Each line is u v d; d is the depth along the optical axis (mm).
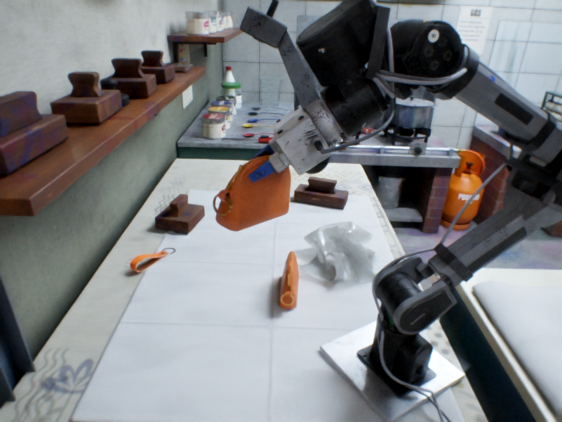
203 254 926
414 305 542
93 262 879
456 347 804
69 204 769
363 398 590
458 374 624
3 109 436
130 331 700
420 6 2598
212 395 590
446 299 549
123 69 810
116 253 921
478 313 715
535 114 464
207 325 720
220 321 730
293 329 718
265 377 622
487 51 2722
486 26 2646
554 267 2414
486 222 570
